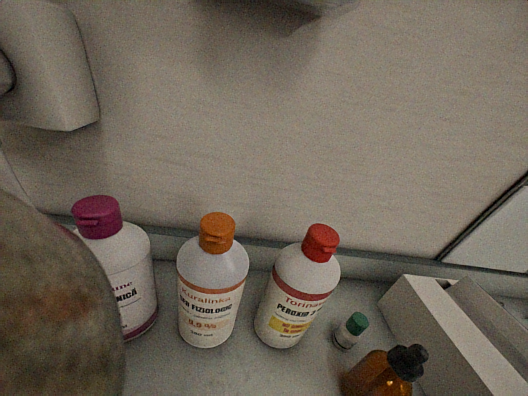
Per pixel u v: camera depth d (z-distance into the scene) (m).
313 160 0.256
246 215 0.300
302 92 0.213
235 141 0.239
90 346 0.062
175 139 0.235
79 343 0.058
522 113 0.235
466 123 0.238
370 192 0.285
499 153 0.260
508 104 0.229
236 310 0.225
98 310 0.072
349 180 0.273
